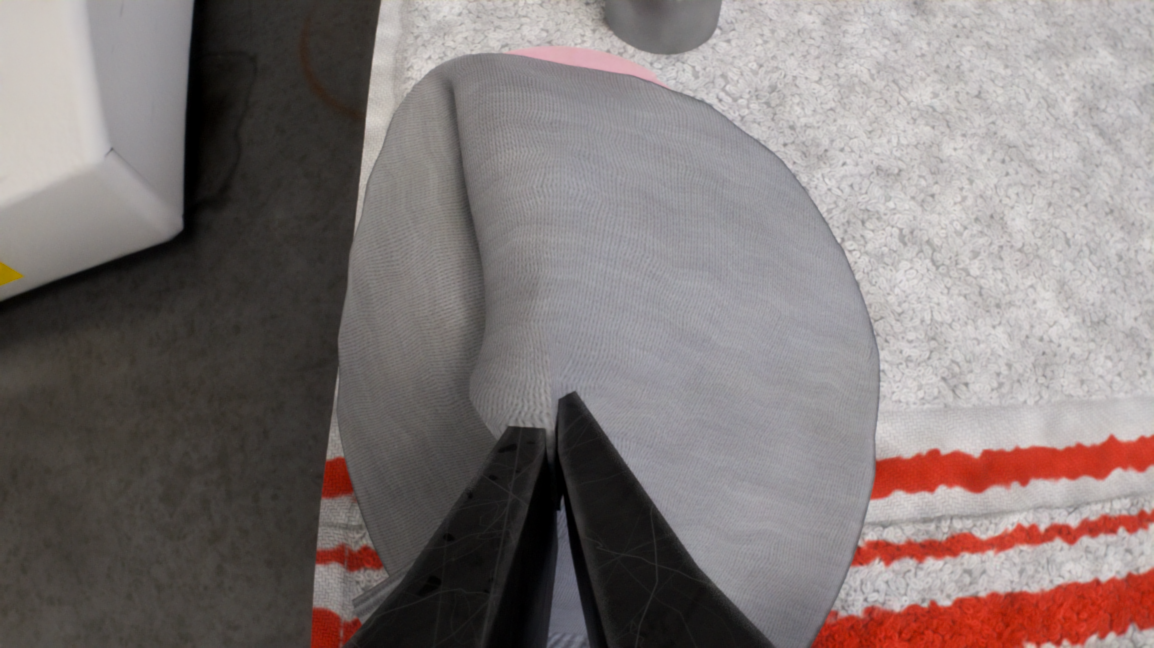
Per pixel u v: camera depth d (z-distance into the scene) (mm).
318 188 173
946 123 167
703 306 110
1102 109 168
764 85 171
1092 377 144
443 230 130
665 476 113
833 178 162
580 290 96
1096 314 149
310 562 144
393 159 136
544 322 90
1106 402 142
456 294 126
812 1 180
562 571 105
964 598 131
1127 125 166
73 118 119
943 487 139
